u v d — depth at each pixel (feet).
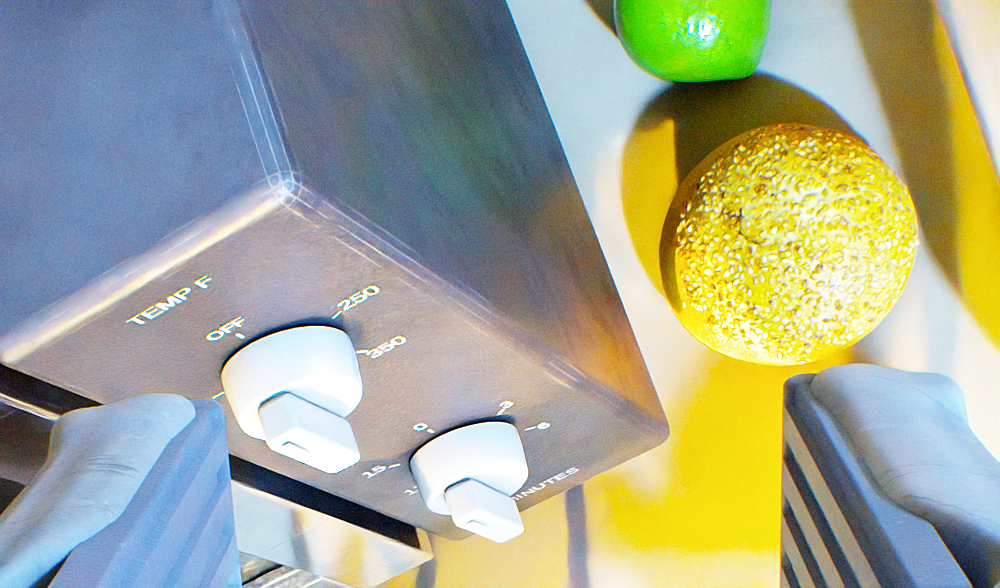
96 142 1.218
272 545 1.675
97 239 1.205
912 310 1.778
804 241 1.713
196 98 1.186
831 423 0.446
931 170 1.791
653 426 1.720
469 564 1.952
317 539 1.696
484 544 1.948
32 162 1.240
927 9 1.817
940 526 0.380
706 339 1.806
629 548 1.873
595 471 1.771
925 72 1.809
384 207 1.277
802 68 1.867
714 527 1.835
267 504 1.582
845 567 0.416
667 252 1.812
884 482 0.403
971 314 1.752
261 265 1.217
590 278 1.724
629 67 1.956
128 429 0.462
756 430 1.831
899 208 1.727
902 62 1.821
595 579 1.884
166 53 1.203
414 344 1.396
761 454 1.825
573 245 1.719
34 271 1.225
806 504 0.456
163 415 0.471
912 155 1.802
